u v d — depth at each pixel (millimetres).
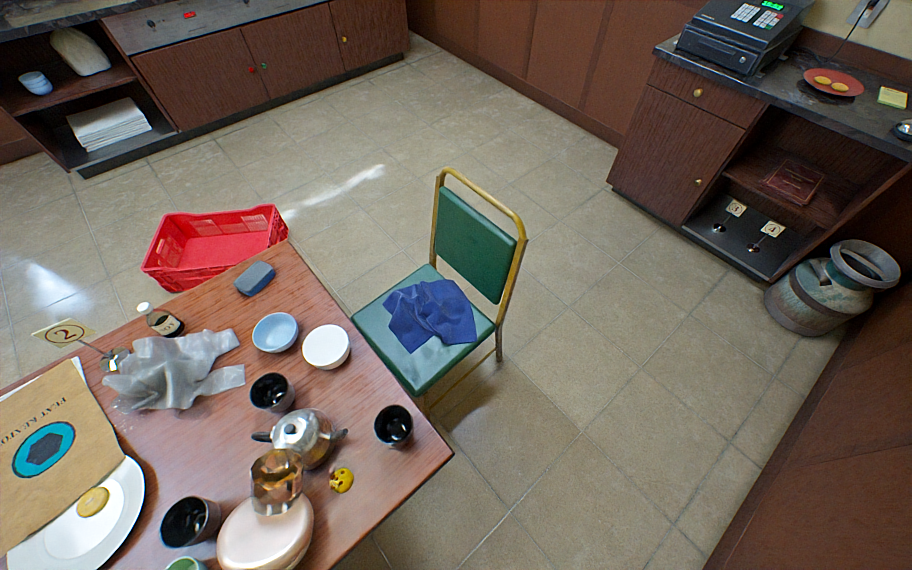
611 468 1548
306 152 2719
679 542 1406
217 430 920
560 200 2462
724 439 1618
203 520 805
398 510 1454
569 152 2755
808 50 1713
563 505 1470
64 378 985
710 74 1637
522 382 1753
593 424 1648
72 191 2456
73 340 910
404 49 3384
